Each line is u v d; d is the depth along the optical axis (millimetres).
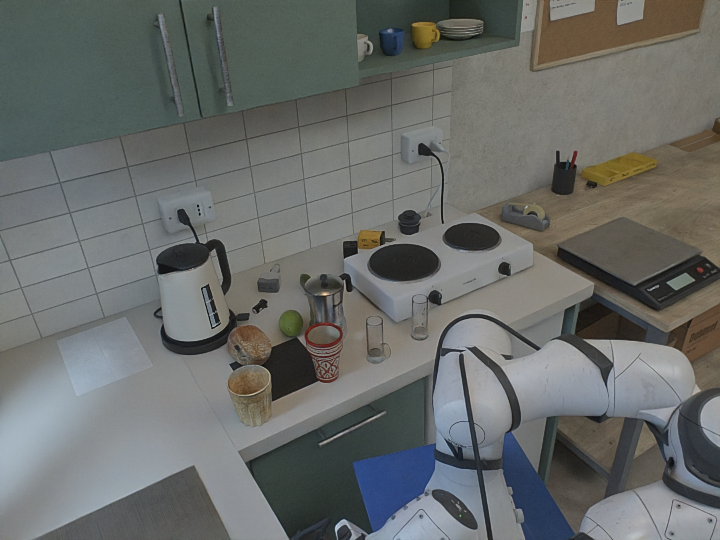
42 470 1143
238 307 1572
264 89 1177
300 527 1432
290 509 1383
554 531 1069
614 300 1658
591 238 1813
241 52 1122
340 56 1233
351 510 1514
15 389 1339
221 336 1446
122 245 1500
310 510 1424
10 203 1323
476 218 1776
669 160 2422
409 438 1512
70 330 1517
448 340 955
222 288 1525
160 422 1236
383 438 1455
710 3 2344
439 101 1834
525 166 2181
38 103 982
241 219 1647
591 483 2137
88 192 1401
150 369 1378
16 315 1436
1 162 1280
